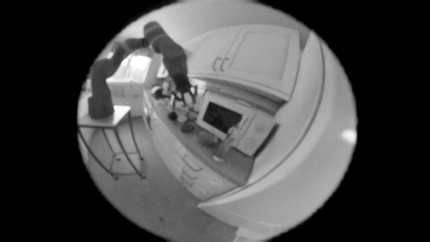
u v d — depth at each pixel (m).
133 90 1.143
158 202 0.325
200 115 0.549
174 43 0.164
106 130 0.551
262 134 0.347
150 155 0.871
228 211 0.203
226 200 0.207
